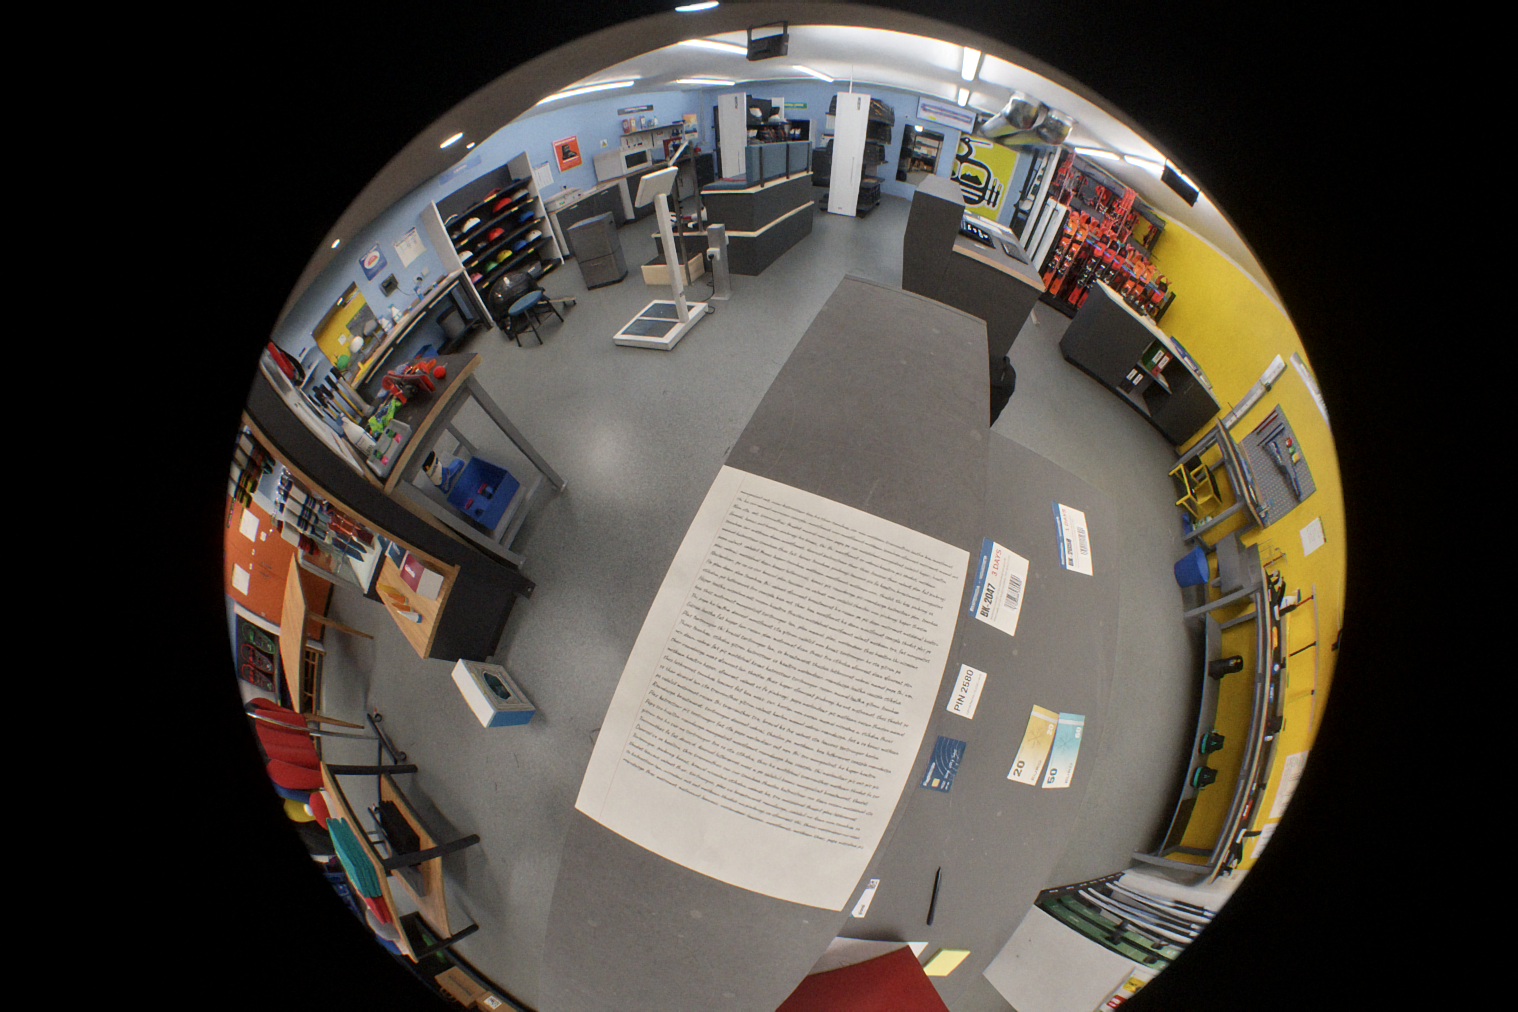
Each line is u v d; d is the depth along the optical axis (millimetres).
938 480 314
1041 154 1579
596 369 1886
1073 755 418
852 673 254
